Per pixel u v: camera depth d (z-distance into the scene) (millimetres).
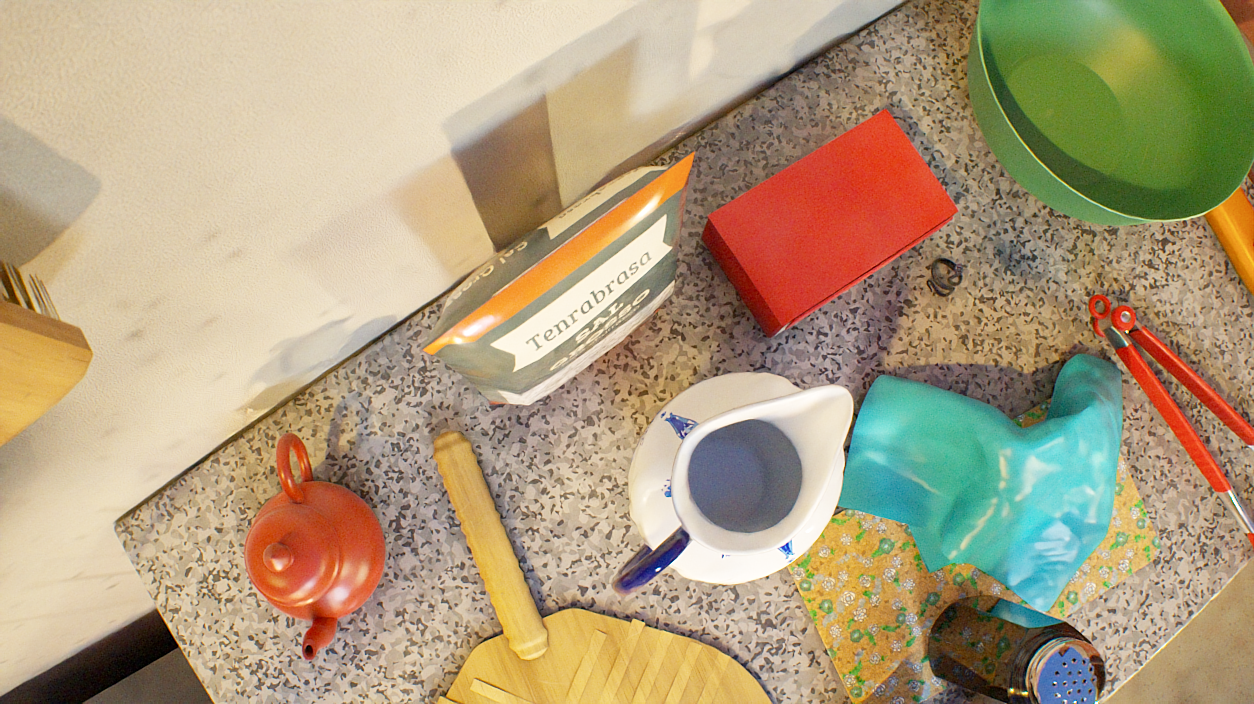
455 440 511
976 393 533
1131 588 515
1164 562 518
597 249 351
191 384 415
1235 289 549
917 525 511
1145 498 524
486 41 315
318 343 481
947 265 545
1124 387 536
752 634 508
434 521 515
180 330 359
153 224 279
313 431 522
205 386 429
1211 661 1326
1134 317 513
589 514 518
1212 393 511
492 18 303
